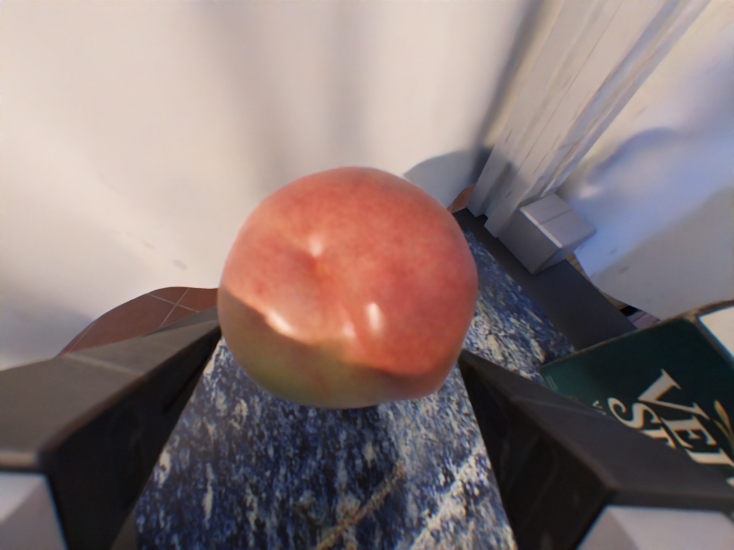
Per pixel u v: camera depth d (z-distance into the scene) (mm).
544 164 168
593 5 123
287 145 136
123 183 117
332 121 142
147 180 118
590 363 136
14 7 71
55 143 100
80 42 80
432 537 132
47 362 55
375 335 62
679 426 105
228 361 170
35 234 130
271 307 66
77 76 86
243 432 151
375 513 136
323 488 140
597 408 137
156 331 179
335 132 148
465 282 71
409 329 62
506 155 189
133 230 142
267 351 68
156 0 78
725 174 135
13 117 92
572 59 143
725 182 136
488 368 90
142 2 78
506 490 70
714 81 135
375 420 157
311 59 115
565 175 193
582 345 185
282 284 66
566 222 192
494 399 81
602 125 161
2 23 73
